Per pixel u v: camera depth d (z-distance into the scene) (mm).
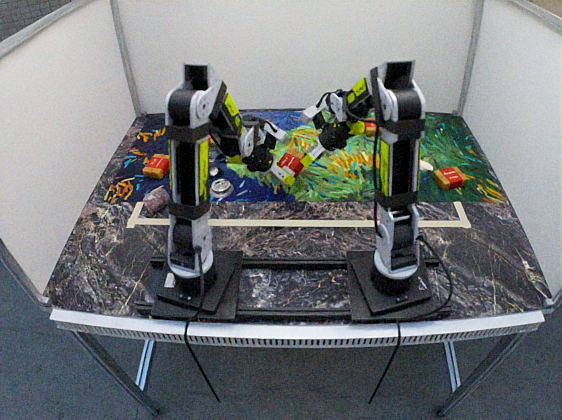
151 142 1315
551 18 709
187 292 814
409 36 1222
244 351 1696
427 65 1294
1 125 684
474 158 1208
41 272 850
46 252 877
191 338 806
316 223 1011
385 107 635
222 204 1073
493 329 768
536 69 838
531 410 1361
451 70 1298
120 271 907
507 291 826
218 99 695
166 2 1154
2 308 1814
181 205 715
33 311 1815
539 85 836
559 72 737
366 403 1493
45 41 806
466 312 796
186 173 742
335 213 1036
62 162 954
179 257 770
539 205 882
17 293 1897
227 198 1089
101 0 1058
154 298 850
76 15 929
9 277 1981
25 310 1816
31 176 812
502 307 795
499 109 1090
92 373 1582
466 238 955
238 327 800
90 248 962
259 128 929
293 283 877
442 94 1372
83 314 815
